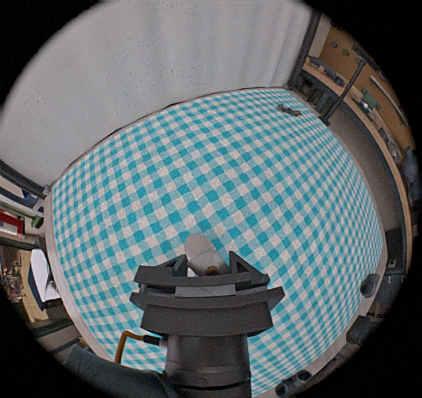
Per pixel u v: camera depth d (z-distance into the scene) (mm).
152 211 232
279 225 225
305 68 370
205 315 58
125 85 215
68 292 157
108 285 181
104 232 216
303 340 118
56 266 176
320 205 235
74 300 151
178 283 78
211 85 342
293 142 297
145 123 314
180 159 269
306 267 194
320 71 335
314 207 234
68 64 71
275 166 265
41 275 389
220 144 283
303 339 120
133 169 264
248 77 356
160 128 304
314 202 239
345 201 241
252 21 122
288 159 276
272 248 206
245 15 102
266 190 249
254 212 231
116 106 249
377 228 199
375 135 207
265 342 138
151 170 262
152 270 89
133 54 151
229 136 292
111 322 148
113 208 233
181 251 212
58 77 76
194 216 231
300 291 174
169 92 308
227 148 281
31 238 534
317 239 208
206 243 167
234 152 278
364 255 176
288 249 203
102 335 125
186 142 284
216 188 245
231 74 317
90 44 67
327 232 215
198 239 169
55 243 199
